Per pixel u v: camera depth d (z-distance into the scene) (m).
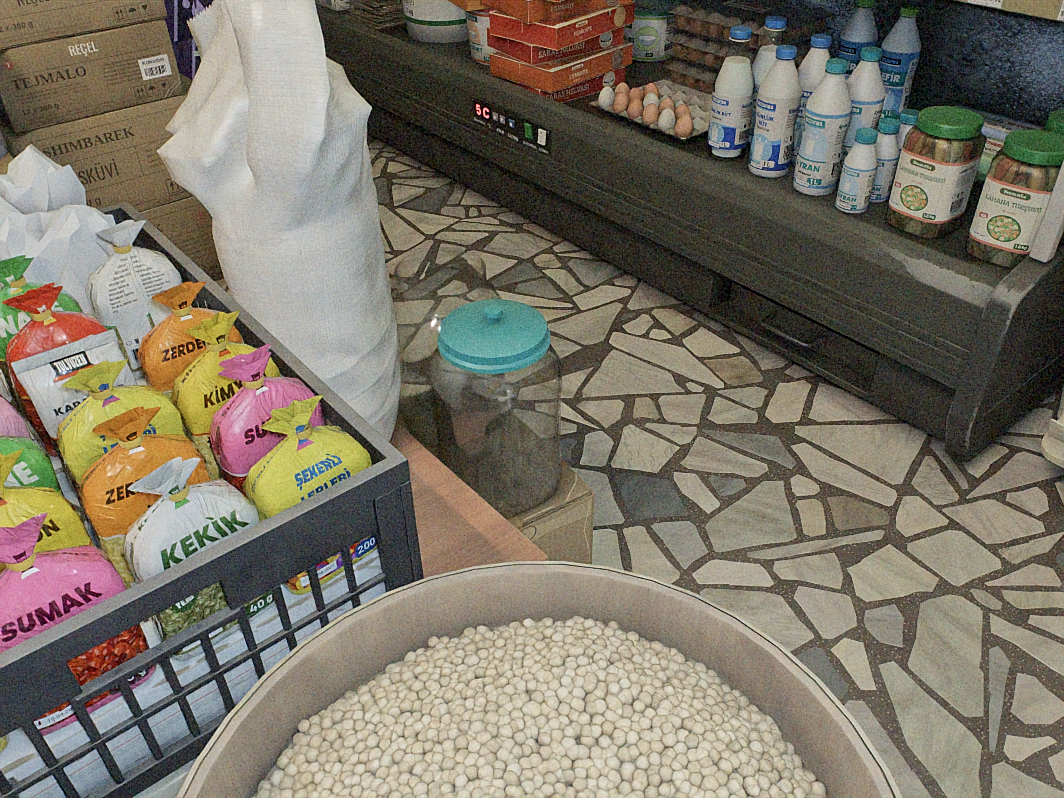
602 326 1.960
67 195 0.890
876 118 1.752
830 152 1.717
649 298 2.049
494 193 2.407
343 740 0.519
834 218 1.563
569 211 2.183
